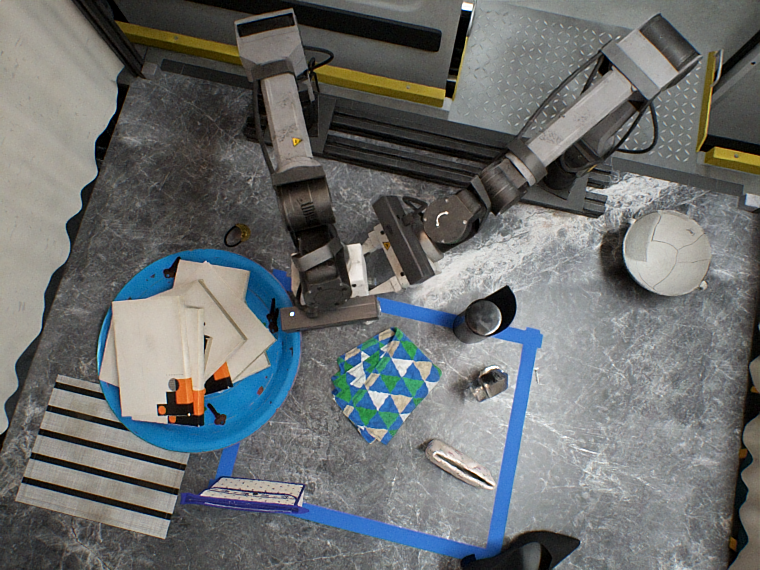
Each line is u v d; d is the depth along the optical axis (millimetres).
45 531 1029
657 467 1053
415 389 1045
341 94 2075
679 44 685
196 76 1208
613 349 1095
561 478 1049
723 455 1057
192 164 1166
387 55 2072
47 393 1076
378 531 1030
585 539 1028
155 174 1162
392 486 1045
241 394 1073
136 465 1049
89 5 972
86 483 1043
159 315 955
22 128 932
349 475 1049
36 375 1083
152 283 1098
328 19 1920
